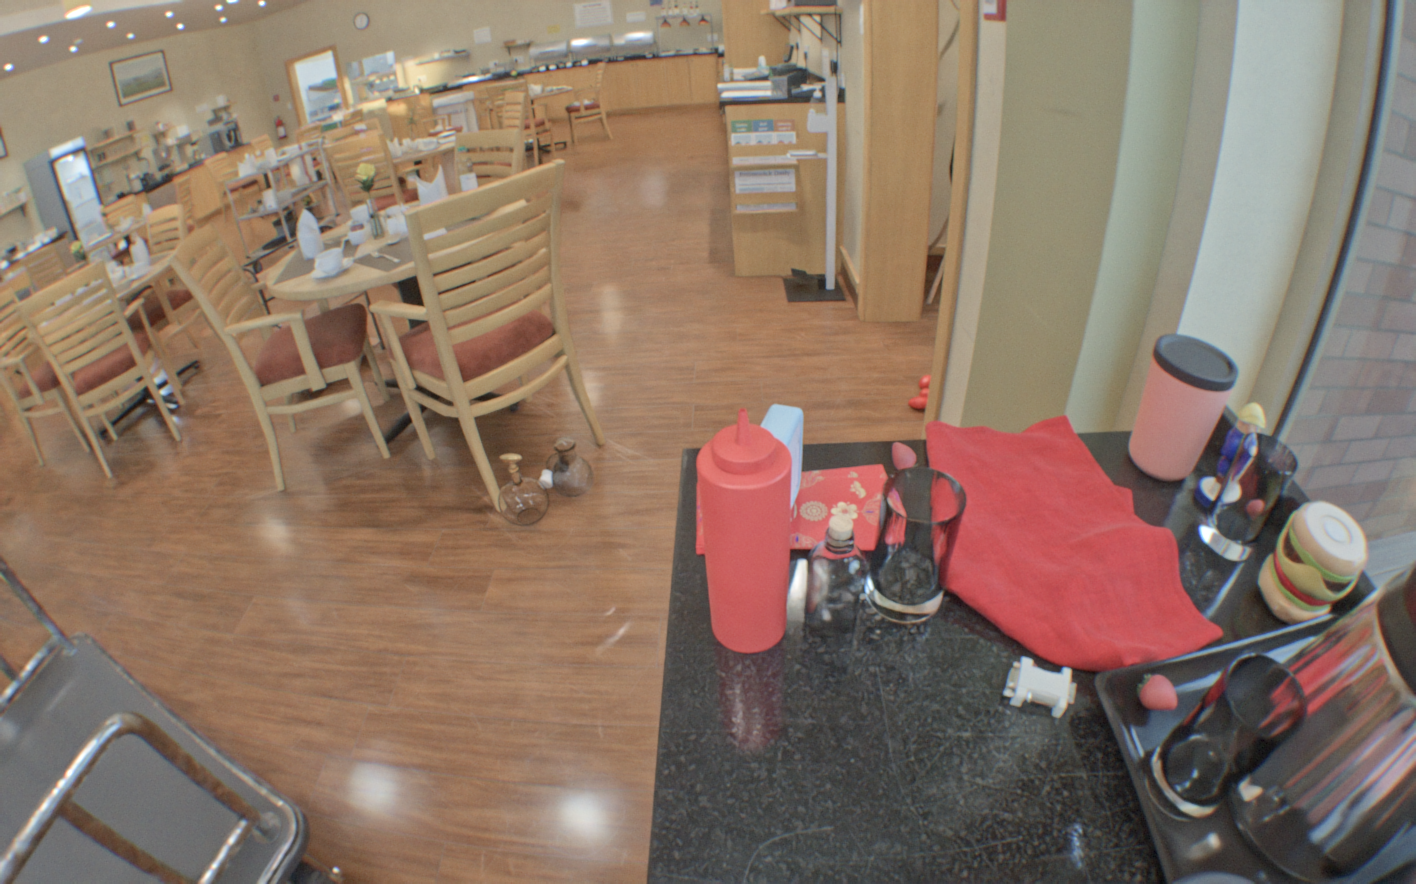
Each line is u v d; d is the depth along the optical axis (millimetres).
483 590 1659
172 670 1402
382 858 1042
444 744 1277
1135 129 586
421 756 1249
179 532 1903
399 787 1182
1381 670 190
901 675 413
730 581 398
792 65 3197
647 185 5096
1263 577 397
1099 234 684
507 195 1500
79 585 1667
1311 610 352
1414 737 162
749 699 410
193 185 7174
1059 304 816
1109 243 674
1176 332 666
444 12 8605
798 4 2500
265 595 1653
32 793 757
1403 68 612
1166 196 628
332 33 8649
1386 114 404
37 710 931
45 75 4455
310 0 8234
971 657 417
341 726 1303
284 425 2452
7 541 1874
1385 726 178
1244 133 505
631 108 9043
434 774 1214
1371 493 1265
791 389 2362
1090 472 560
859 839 322
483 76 8778
